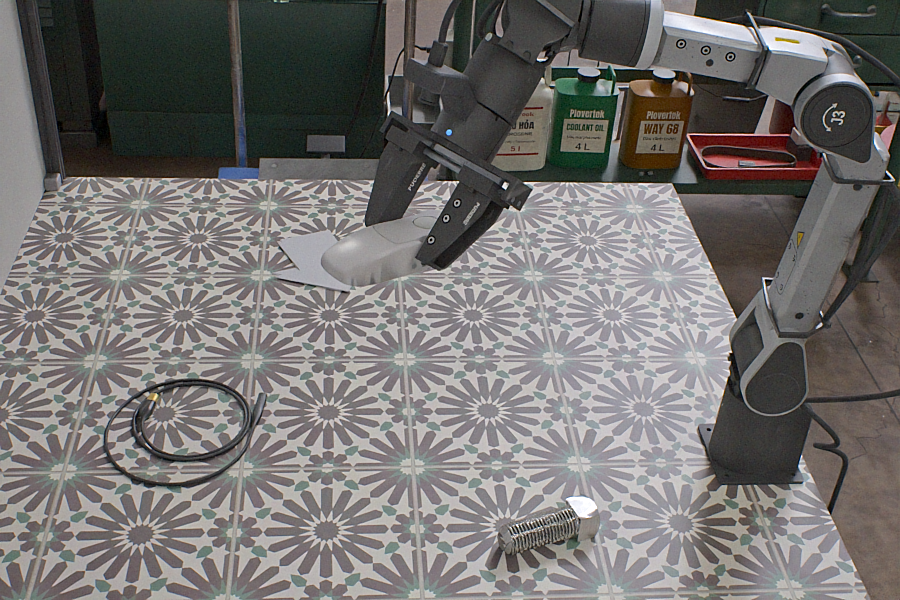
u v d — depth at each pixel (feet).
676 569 3.435
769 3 8.311
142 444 3.723
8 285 4.426
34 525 3.425
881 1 8.374
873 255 3.383
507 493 3.656
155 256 4.653
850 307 9.512
